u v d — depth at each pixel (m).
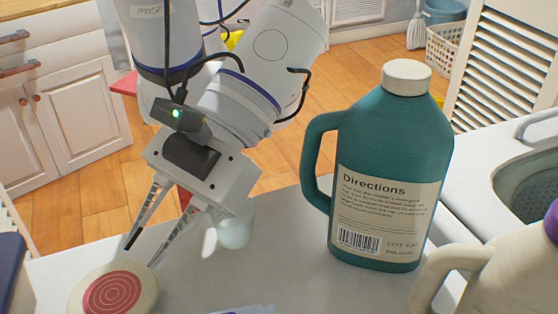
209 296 0.524
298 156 2.197
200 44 0.596
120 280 0.519
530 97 1.202
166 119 0.453
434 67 2.956
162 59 0.563
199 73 0.620
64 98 1.905
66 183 2.026
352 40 3.330
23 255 0.456
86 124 2.035
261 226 0.614
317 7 2.989
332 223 0.542
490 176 0.694
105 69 1.986
